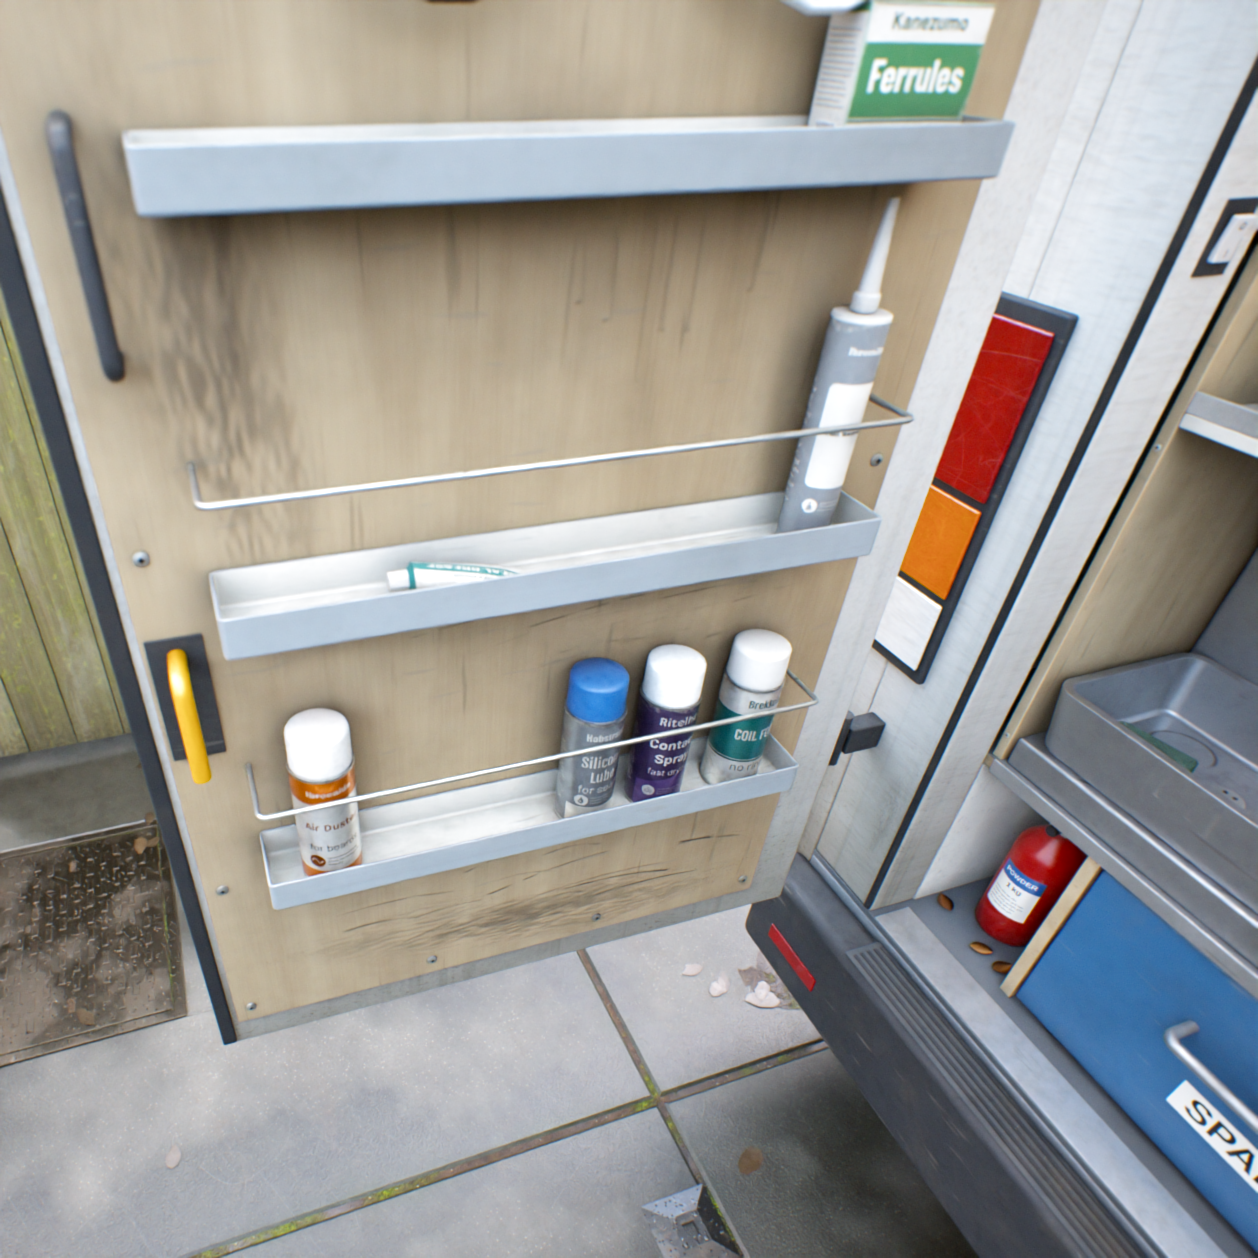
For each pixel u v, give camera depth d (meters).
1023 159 0.755
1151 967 1.046
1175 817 0.994
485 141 0.542
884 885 1.339
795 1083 1.731
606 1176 1.590
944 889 1.412
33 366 0.615
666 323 0.737
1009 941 1.322
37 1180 1.576
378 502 0.756
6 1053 1.767
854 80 0.611
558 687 0.952
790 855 1.318
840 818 1.399
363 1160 1.608
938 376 0.866
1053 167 0.884
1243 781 1.084
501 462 0.768
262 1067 1.747
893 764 1.263
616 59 0.608
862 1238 1.514
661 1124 1.665
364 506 0.754
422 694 0.900
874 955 1.336
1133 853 1.044
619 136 0.563
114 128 0.548
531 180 0.563
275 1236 1.511
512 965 1.270
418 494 0.763
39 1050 1.769
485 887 1.126
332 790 0.848
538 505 0.806
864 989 1.308
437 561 0.806
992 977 1.287
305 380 0.676
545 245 0.669
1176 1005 1.025
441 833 0.995
